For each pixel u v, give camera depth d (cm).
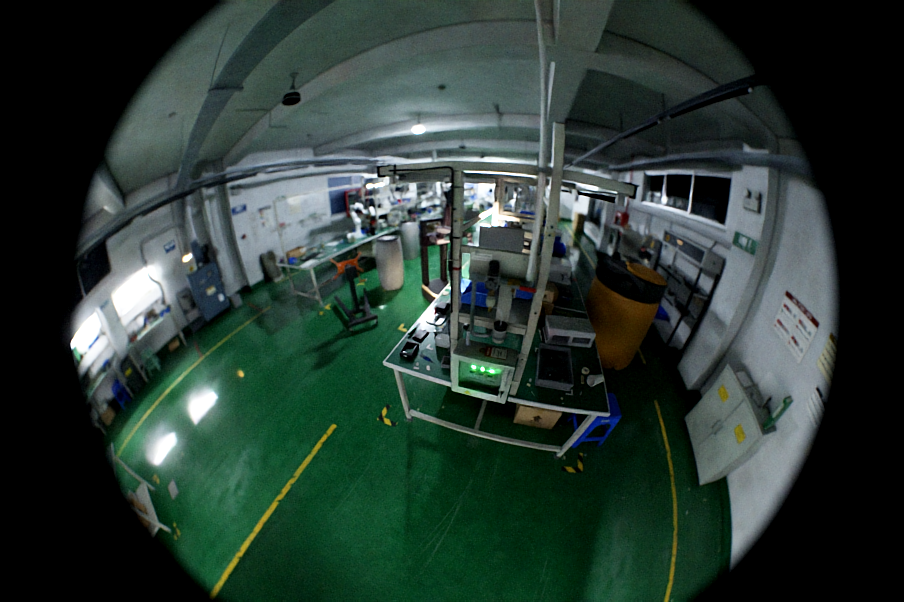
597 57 71.9
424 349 157.0
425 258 343.3
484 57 111.3
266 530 62.7
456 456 156.3
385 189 862.8
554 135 57.1
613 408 138.8
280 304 354.5
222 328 272.1
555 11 42.9
